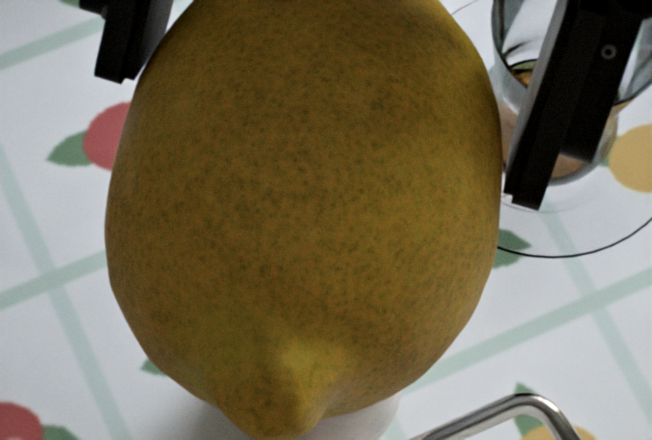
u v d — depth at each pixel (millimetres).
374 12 330
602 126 345
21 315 696
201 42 330
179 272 317
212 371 316
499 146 341
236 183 312
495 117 342
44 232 708
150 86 336
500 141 343
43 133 722
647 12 330
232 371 313
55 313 697
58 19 739
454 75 334
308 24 325
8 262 703
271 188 311
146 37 349
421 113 322
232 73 321
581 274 715
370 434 672
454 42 340
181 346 322
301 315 312
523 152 342
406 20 334
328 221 310
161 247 319
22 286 700
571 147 348
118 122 726
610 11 336
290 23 326
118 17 341
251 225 311
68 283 702
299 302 311
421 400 694
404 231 315
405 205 315
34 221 709
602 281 714
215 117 317
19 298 698
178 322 320
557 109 337
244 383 312
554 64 335
